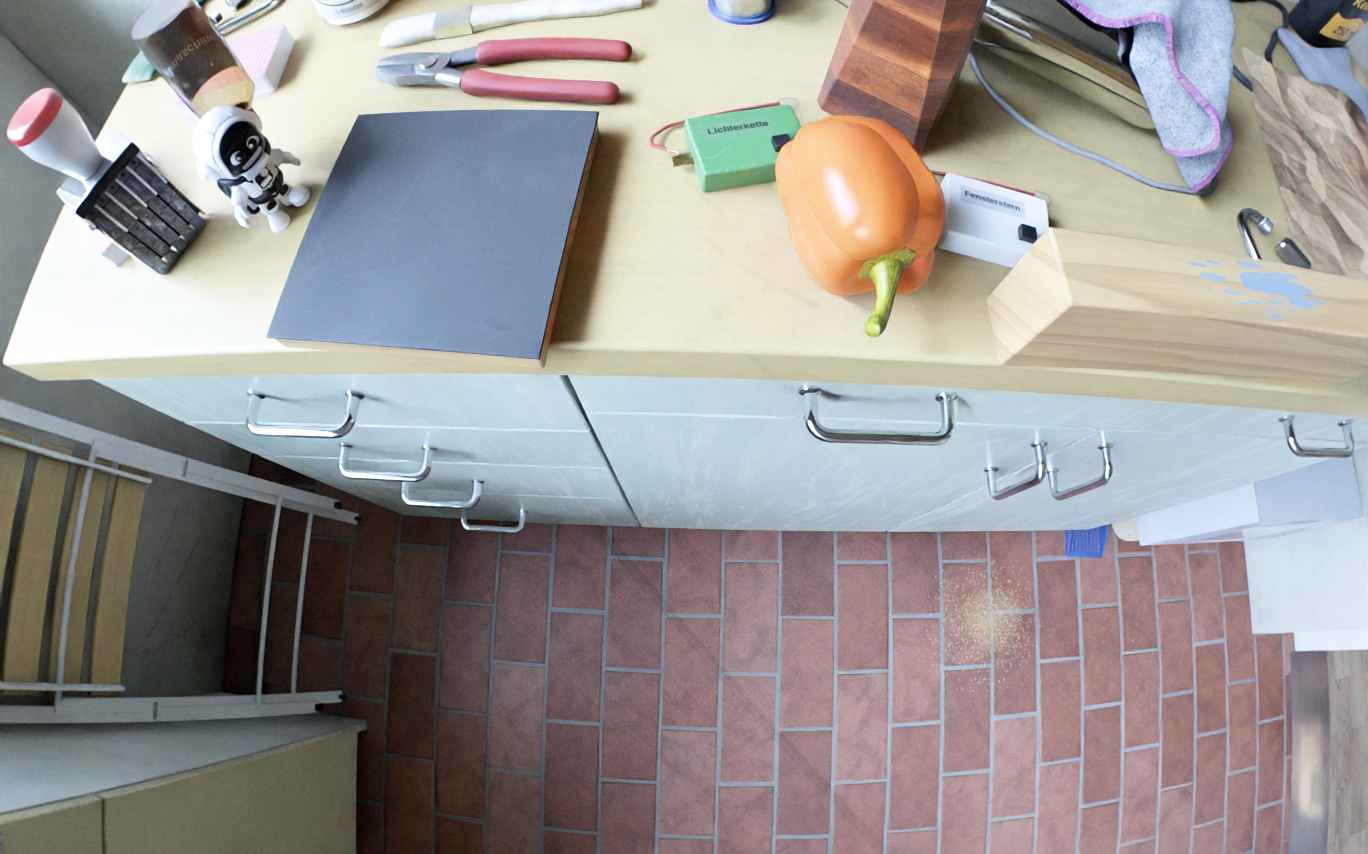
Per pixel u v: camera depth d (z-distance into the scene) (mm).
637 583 1105
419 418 480
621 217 317
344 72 359
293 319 284
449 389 413
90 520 617
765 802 992
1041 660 1054
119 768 493
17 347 304
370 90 352
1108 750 996
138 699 644
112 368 317
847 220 240
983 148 334
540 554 1120
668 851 968
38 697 596
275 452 617
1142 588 1085
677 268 308
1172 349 262
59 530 668
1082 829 952
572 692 1049
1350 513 736
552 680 1055
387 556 1116
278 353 301
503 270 289
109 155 238
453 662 1062
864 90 308
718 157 308
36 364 305
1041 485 659
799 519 915
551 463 615
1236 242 321
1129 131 345
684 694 1049
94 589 731
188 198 300
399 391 418
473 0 377
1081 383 309
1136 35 274
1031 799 976
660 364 314
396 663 1060
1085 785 978
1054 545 1114
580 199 313
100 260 321
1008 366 296
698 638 1077
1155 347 261
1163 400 325
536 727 1031
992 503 771
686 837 976
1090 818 958
